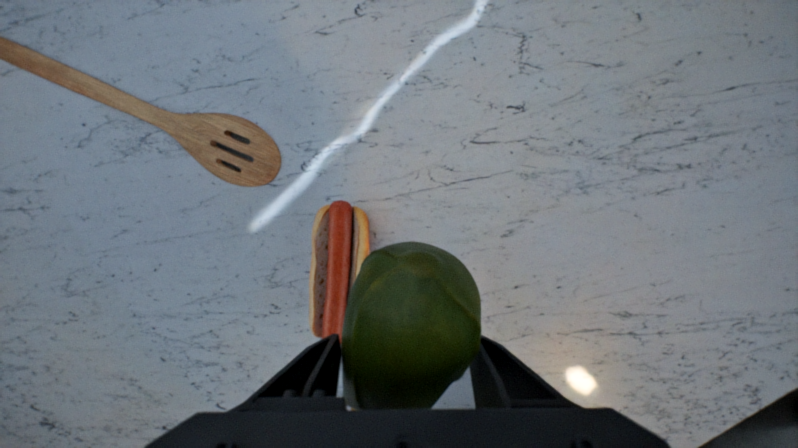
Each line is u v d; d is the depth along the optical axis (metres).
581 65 0.230
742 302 0.246
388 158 0.252
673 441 0.269
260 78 0.250
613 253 0.249
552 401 0.100
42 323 0.303
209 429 0.064
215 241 0.275
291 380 0.116
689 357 0.256
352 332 0.107
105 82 0.261
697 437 0.266
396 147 0.250
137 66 0.257
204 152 0.246
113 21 0.253
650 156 0.235
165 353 0.297
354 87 0.245
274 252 0.272
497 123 0.241
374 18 0.236
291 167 0.259
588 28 0.226
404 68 0.240
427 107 0.243
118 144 0.268
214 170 0.252
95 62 0.259
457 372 0.114
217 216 0.271
